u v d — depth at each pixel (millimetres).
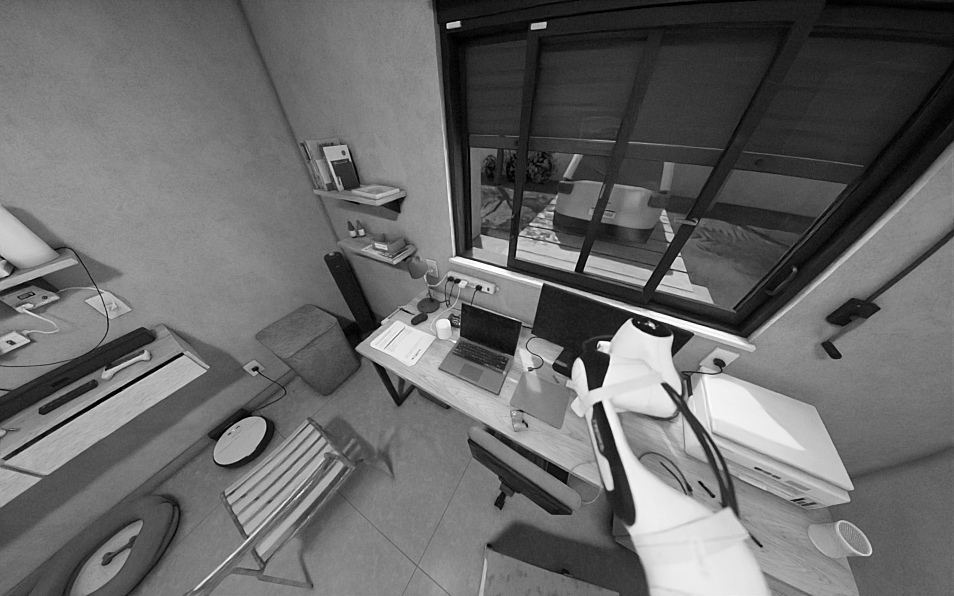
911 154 449
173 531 1111
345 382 1853
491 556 711
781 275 713
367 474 1368
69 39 676
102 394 834
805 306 675
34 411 756
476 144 996
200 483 1307
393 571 1058
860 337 642
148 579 989
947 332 528
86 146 788
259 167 1284
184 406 1307
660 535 229
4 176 658
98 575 949
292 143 1382
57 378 812
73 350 901
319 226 1693
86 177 811
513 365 1112
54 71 675
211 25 950
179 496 1252
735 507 233
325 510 1232
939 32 347
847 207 557
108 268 929
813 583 539
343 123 1138
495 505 1233
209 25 945
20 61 612
